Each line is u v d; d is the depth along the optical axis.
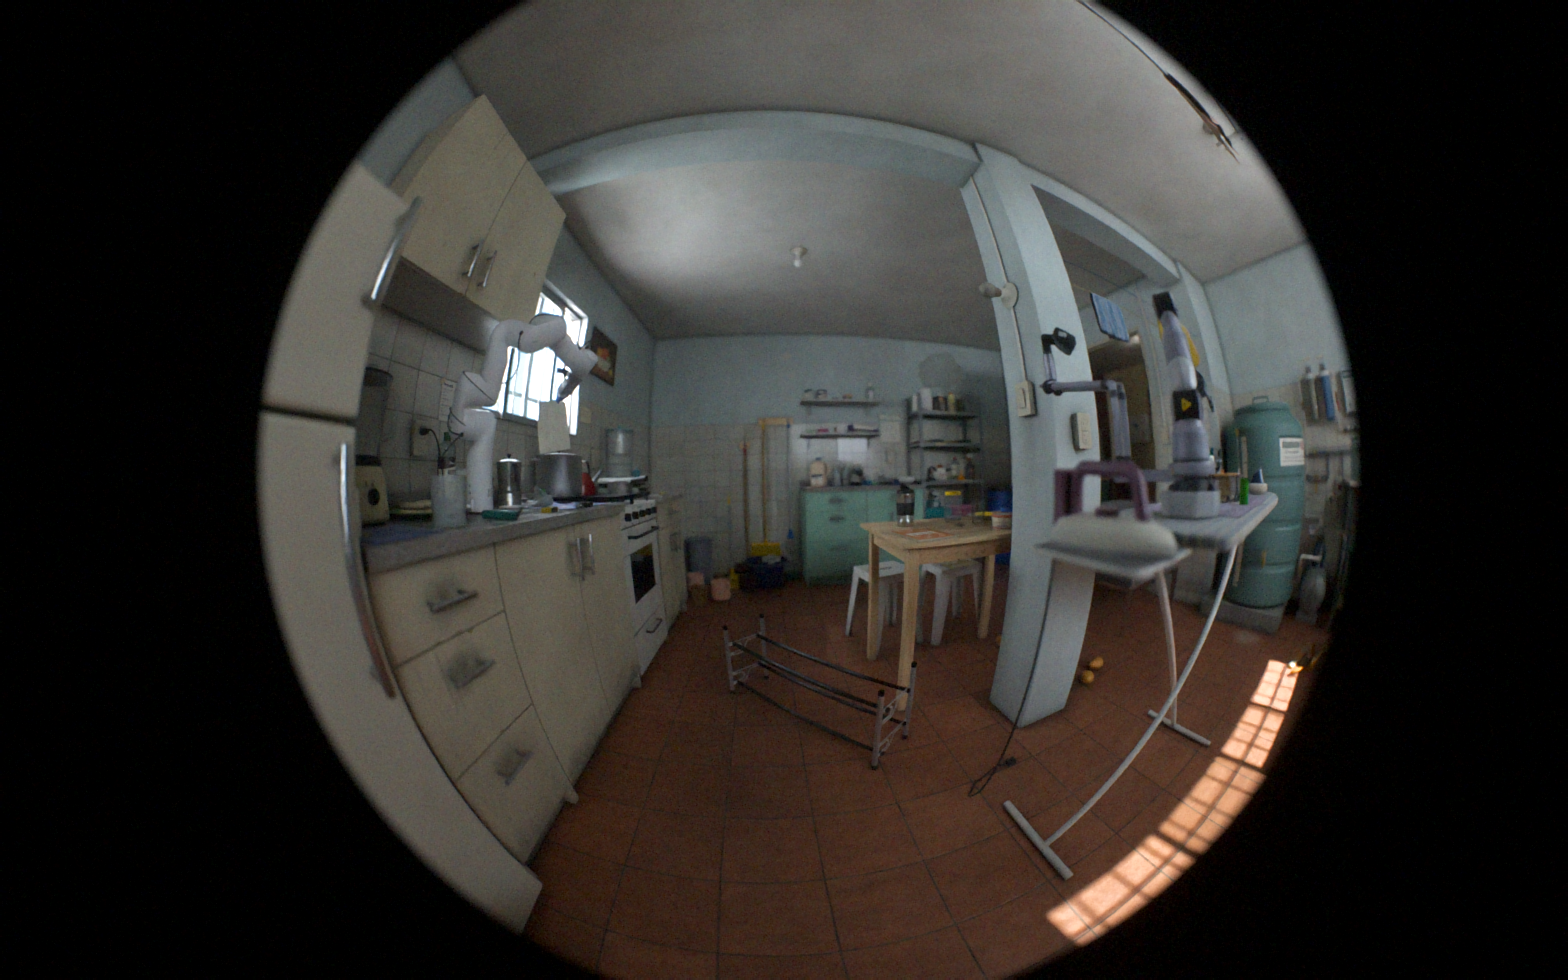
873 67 0.635
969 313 2.892
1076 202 1.041
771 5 0.328
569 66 0.363
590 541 0.996
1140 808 0.268
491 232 0.596
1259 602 0.590
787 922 0.263
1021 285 0.984
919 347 3.696
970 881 0.320
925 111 0.839
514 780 0.348
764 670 1.520
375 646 0.136
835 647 1.871
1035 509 1.035
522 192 0.658
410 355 0.553
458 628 0.387
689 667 1.588
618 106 0.684
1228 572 0.403
